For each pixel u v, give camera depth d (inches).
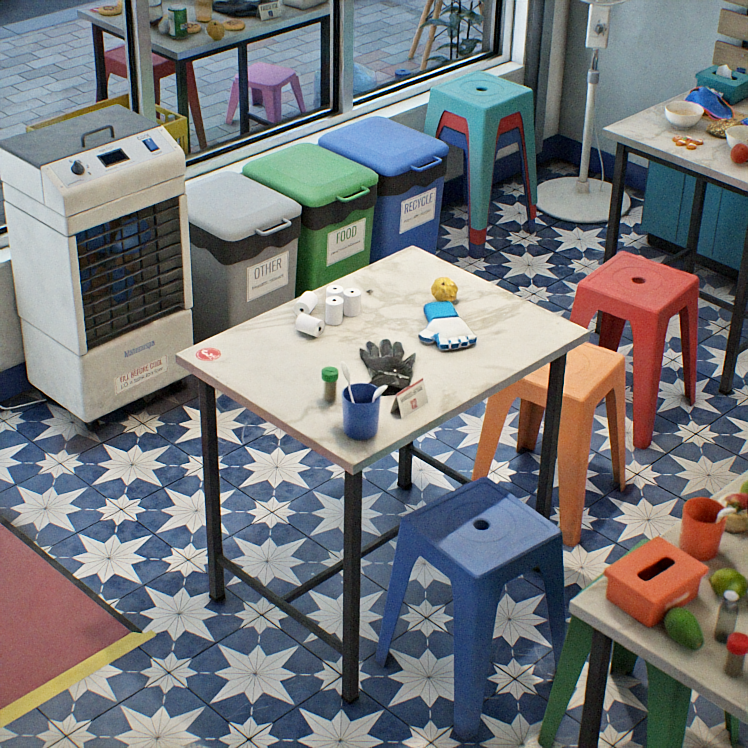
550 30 225.09
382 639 141.21
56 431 174.70
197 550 156.70
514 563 129.55
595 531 160.86
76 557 155.33
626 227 222.90
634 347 169.68
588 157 225.46
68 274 161.33
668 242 215.83
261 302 182.25
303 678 140.94
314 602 150.12
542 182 235.75
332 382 127.66
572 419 152.19
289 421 126.02
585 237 219.84
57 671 140.79
